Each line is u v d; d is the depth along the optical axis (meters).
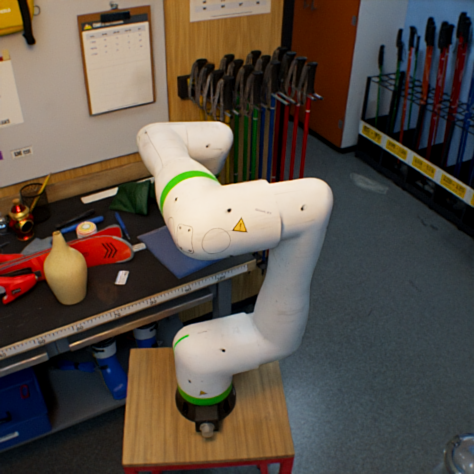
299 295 1.076
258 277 2.473
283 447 1.208
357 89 3.562
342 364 2.310
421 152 3.373
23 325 1.235
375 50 3.443
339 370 2.283
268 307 1.111
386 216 3.240
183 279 1.392
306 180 0.936
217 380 1.173
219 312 1.599
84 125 1.579
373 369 2.290
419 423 2.067
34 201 1.567
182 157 1.037
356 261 2.883
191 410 1.241
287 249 0.970
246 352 1.159
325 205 0.917
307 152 3.862
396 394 2.184
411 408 2.127
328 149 3.913
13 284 1.248
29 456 1.876
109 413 2.061
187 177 0.931
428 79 3.119
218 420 1.194
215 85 1.533
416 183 3.486
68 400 1.847
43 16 1.328
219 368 1.148
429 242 3.043
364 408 2.125
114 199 1.650
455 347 2.400
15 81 1.388
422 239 3.064
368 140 3.805
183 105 1.754
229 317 1.207
